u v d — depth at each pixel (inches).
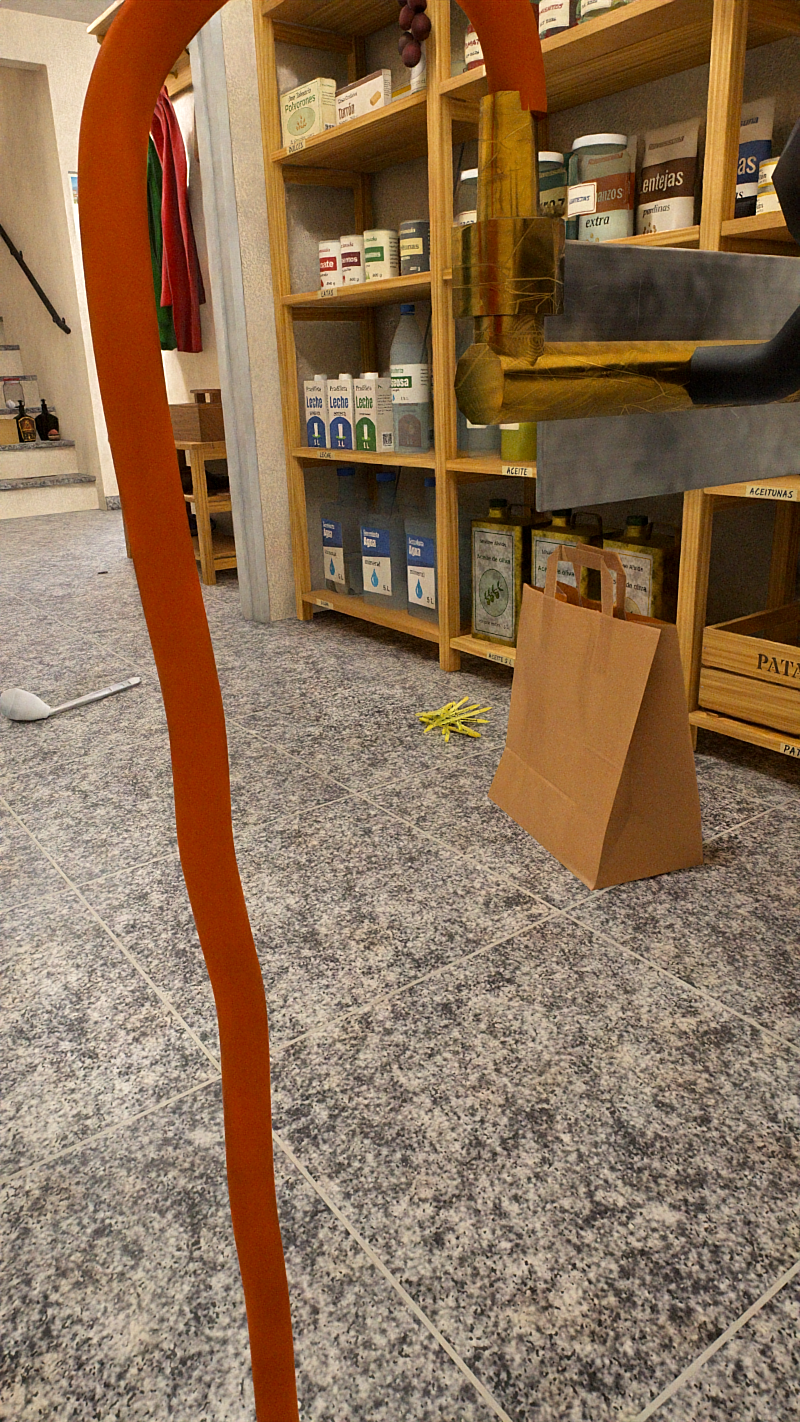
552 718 52.41
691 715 63.21
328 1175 31.48
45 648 96.46
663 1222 29.30
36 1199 30.92
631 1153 31.93
